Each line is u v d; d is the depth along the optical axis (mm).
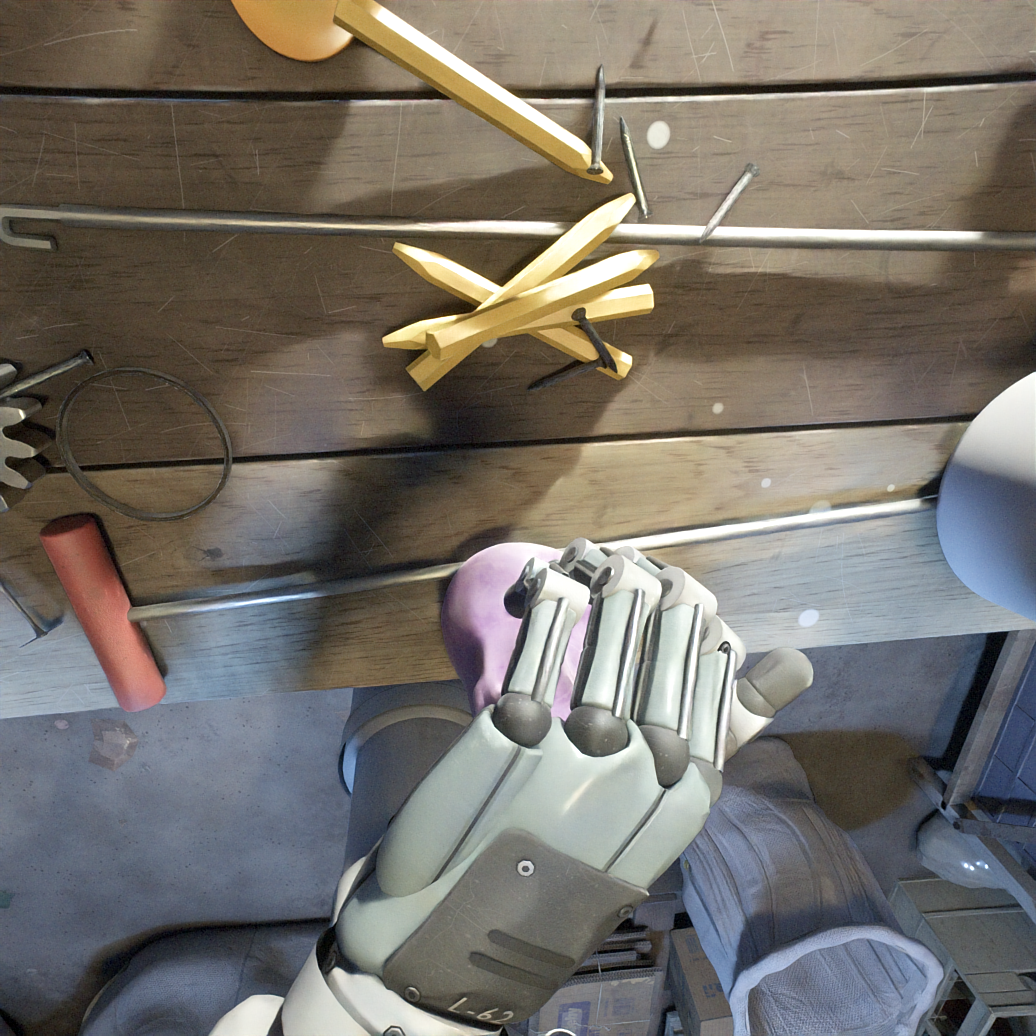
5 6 248
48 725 1310
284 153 275
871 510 374
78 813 1422
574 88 277
